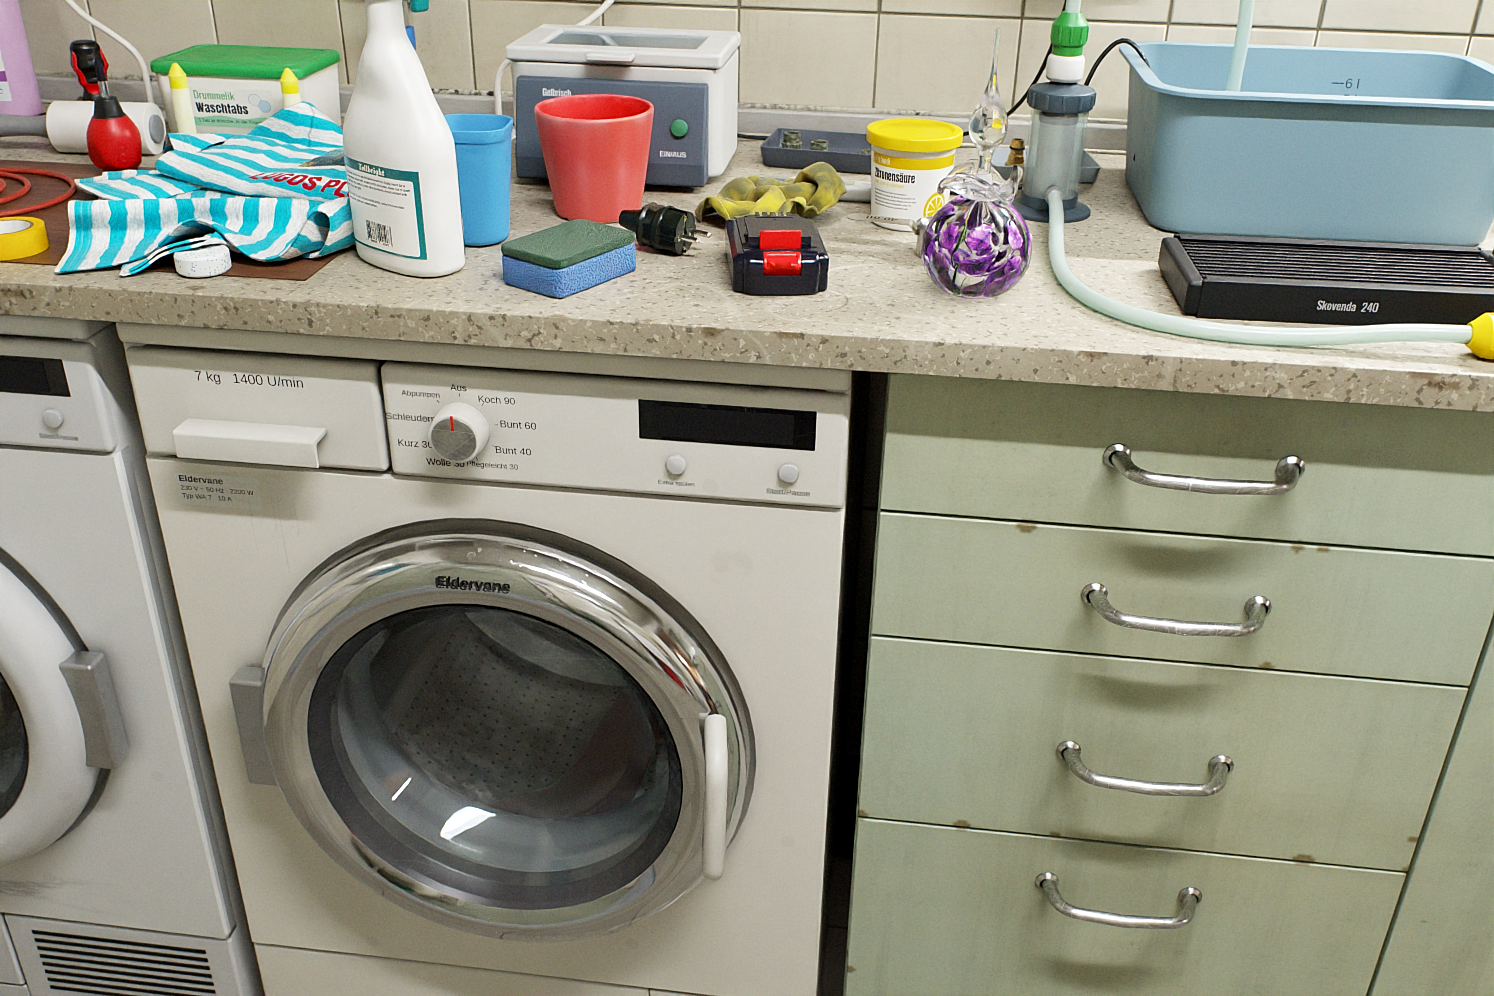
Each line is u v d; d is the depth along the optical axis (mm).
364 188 1052
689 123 1266
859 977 1316
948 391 1014
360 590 1112
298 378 1072
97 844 1362
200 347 1076
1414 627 1056
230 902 1403
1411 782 1125
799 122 1495
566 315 996
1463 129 1121
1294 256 1066
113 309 1039
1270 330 959
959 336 972
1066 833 1198
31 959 1464
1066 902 1196
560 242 1048
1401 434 983
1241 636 1036
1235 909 1214
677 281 1068
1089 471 1029
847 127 1491
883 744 1178
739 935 1305
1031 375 967
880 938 1288
